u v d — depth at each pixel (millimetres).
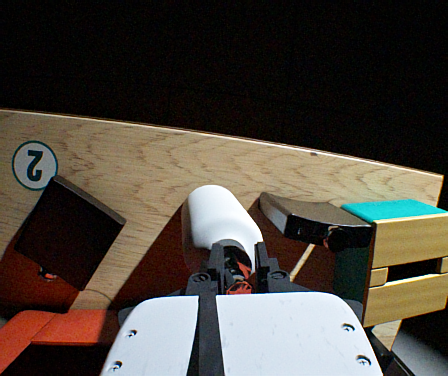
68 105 980
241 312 123
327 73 1075
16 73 930
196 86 1026
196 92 1030
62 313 355
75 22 926
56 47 934
